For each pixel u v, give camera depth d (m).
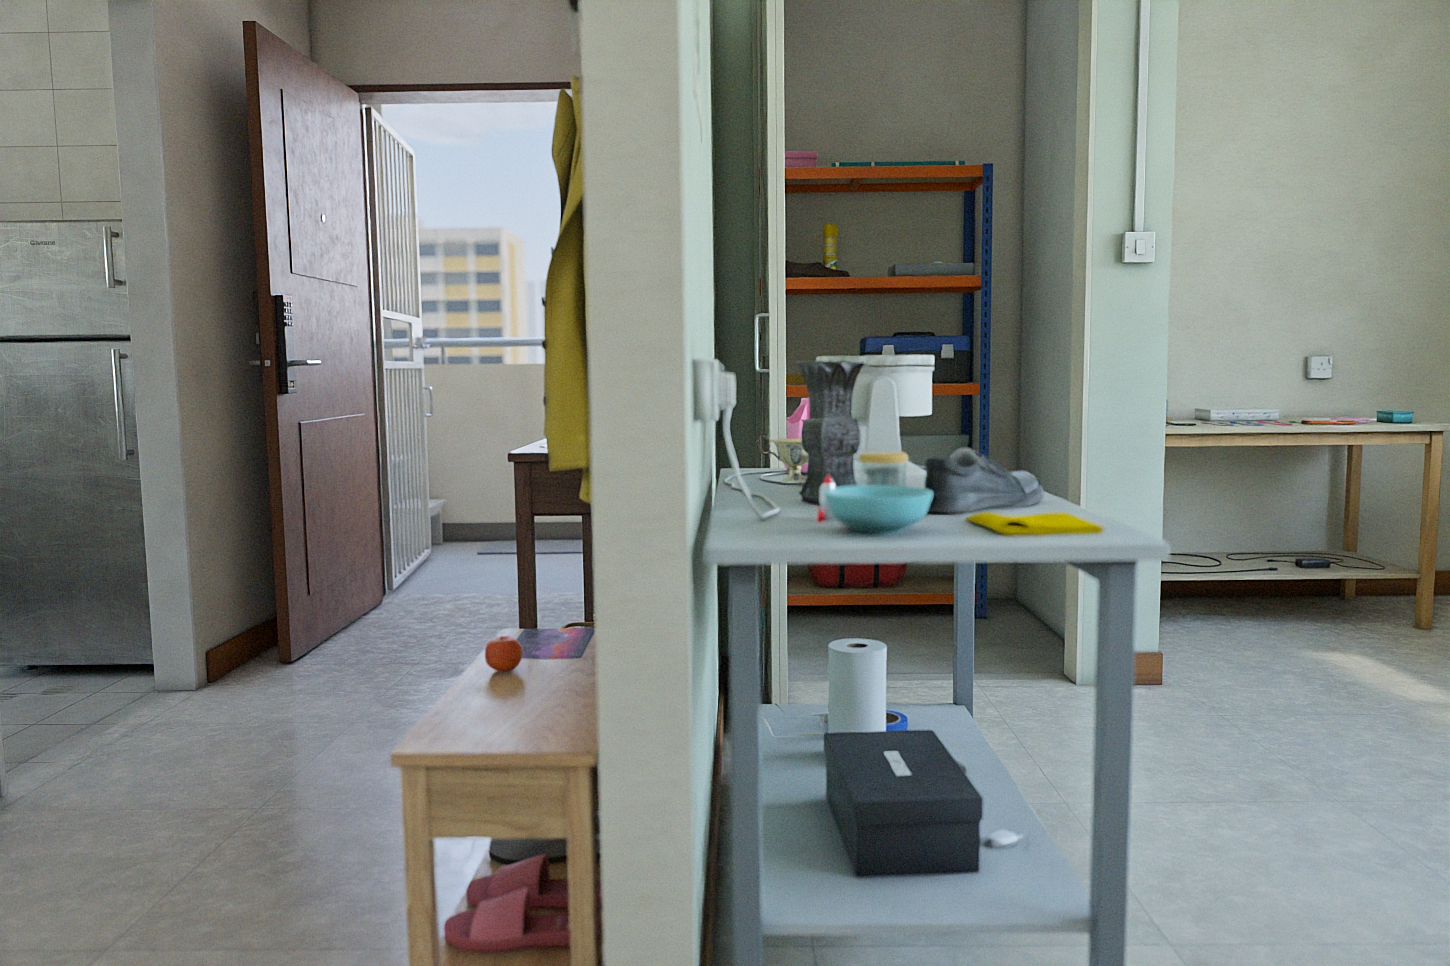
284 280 3.635
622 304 1.358
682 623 1.402
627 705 1.414
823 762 2.149
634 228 1.348
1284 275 4.403
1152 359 3.218
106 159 4.012
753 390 3.241
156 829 2.353
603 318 1.361
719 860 2.175
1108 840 1.490
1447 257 4.388
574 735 1.573
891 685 3.344
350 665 3.642
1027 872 1.675
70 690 3.393
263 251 3.514
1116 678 1.465
